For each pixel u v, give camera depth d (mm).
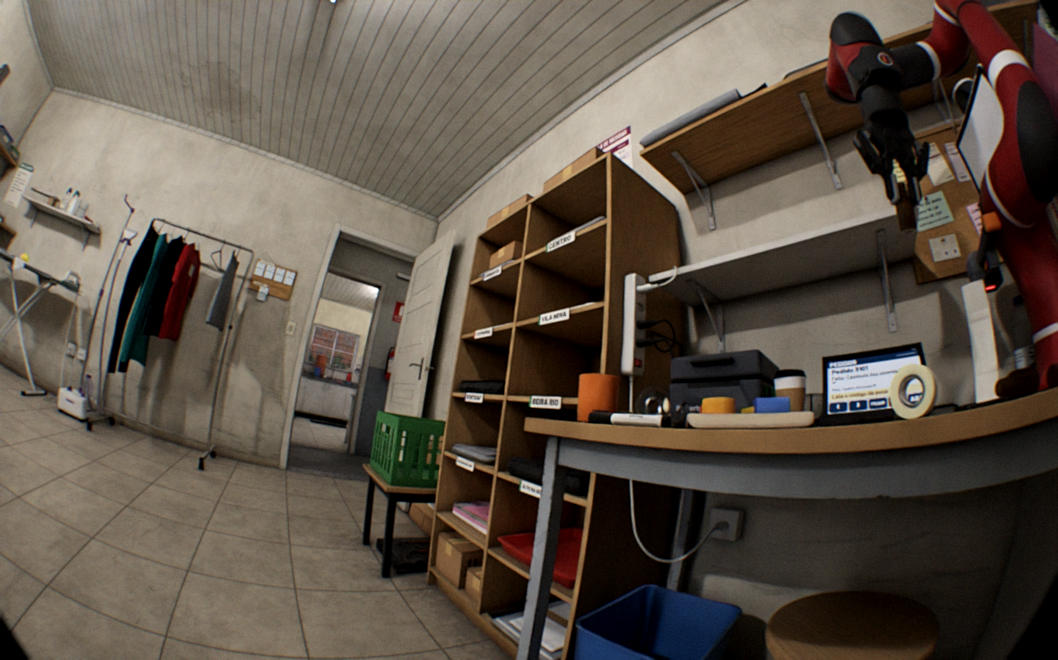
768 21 940
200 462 1543
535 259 1215
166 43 1203
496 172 2681
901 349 446
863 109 296
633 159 1464
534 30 1503
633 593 648
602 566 693
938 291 443
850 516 496
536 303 1228
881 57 231
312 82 1848
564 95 1914
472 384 1290
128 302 1453
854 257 592
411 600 997
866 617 210
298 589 837
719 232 1039
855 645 167
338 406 6465
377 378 4077
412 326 2830
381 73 1821
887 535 396
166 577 518
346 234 2976
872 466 206
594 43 1530
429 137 2393
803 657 196
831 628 228
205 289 2133
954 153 384
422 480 1332
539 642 459
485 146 2448
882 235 481
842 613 251
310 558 1095
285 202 2637
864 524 458
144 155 1792
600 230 977
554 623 810
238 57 1528
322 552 1186
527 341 1175
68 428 870
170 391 1827
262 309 2415
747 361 575
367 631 735
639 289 871
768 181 914
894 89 245
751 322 883
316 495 1933
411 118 2209
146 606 348
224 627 475
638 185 1054
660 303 998
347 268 4078
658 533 837
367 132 2353
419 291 2929
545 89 1889
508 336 1313
